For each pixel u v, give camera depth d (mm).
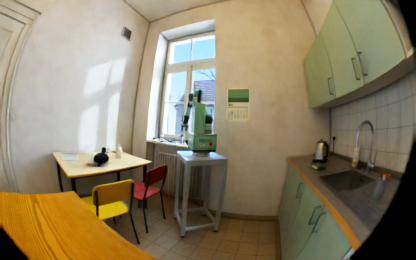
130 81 2364
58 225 210
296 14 1497
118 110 2108
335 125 978
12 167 473
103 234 300
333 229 146
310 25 1380
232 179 1509
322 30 757
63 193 452
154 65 2442
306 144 1209
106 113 1895
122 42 2173
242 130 1602
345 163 588
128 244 291
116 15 1992
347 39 443
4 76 527
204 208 1468
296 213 618
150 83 2388
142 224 1133
